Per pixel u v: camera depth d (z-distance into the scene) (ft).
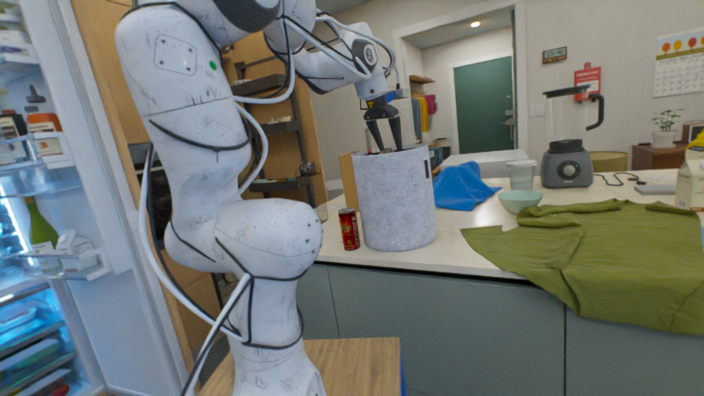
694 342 1.824
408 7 9.565
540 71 8.456
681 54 7.135
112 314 4.043
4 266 5.002
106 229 3.419
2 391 4.006
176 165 1.180
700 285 1.707
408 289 2.648
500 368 2.446
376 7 10.004
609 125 8.082
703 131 3.142
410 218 2.671
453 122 18.160
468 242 2.716
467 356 2.554
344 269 2.925
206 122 1.149
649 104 7.622
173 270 5.782
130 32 1.024
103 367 4.489
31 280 4.328
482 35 16.387
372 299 2.858
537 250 2.378
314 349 2.226
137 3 1.269
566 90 3.666
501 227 2.947
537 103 8.665
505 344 2.373
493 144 17.539
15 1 2.888
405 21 9.711
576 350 2.144
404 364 2.887
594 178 4.171
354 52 2.249
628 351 1.997
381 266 2.911
